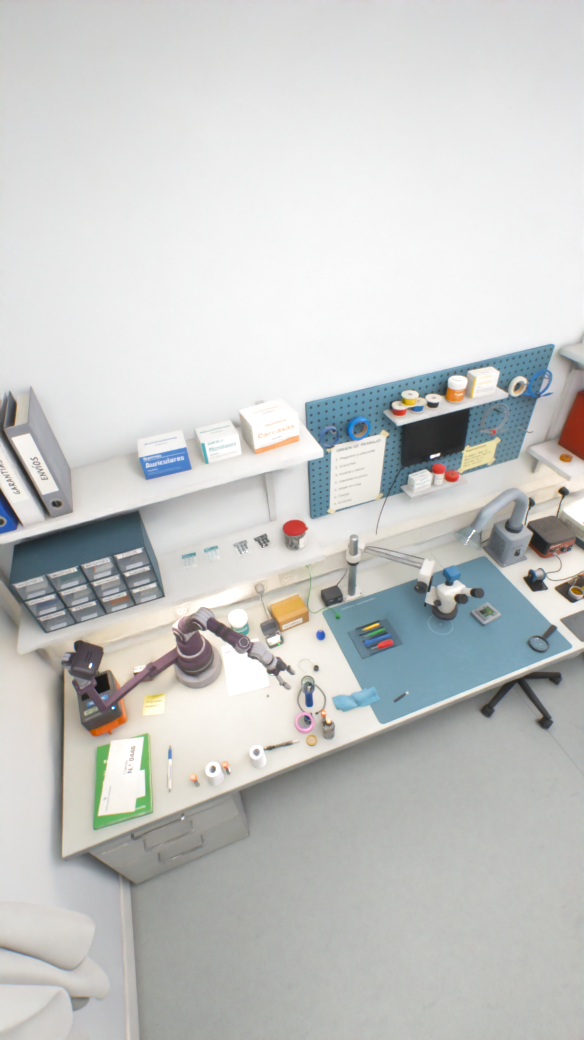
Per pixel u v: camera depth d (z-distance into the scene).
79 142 0.852
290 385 1.315
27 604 1.240
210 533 1.569
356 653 1.690
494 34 0.962
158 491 1.128
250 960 1.655
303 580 1.816
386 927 1.691
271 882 1.814
